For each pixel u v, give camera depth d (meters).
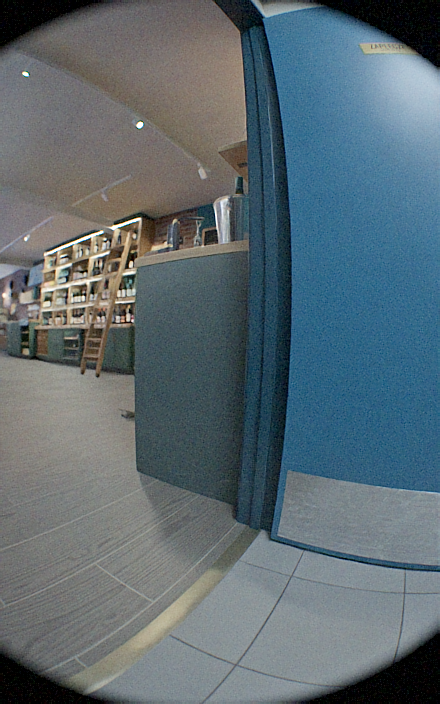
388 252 0.538
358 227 0.574
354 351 0.596
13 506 0.737
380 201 0.535
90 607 0.416
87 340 4.012
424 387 0.500
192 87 1.609
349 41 0.463
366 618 0.357
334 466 0.618
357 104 0.519
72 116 1.811
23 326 6.029
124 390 3.004
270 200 0.730
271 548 0.675
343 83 0.525
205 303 0.967
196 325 0.988
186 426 1.019
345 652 0.278
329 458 0.626
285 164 0.709
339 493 0.605
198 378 0.988
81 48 1.032
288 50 0.599
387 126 0.486
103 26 0.863
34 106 1.539
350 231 0.586
